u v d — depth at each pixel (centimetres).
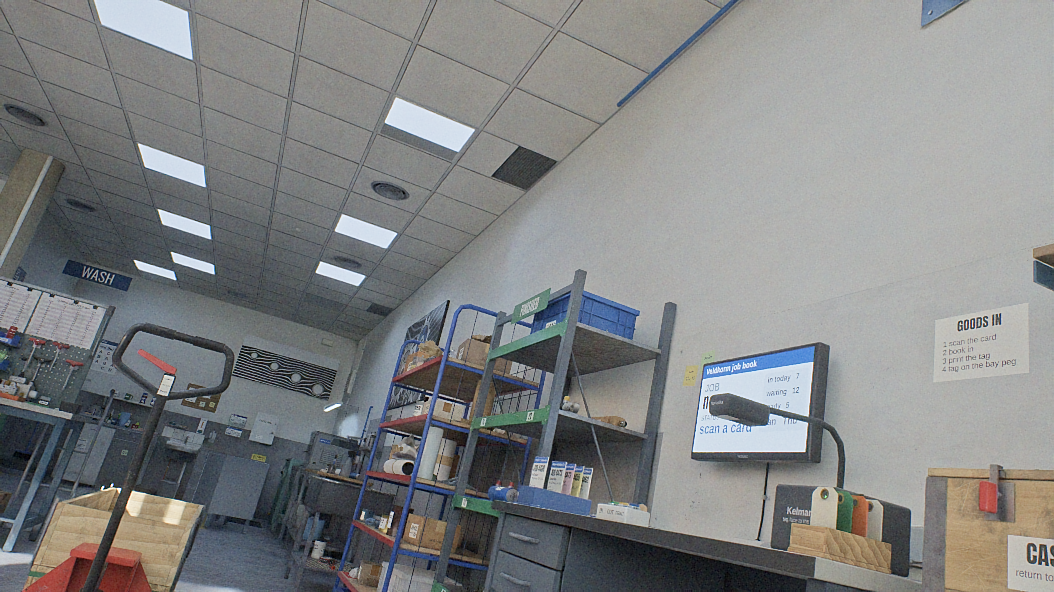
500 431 354.5
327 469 747.0
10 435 1011.9
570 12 336.6
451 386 424.9
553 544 182.2
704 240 273.4
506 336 466.6
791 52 258.5
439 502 488.4
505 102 421.2
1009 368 142.6
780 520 127.3
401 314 899.1
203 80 475.2
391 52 398.2
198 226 792.4
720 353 235.1
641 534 141.4
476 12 350.5
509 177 513.1
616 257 344.3
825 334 193.1
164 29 425.3
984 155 167.8
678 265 285.9
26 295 527.9
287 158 566.2
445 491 331.5
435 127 466.7
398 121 469.7
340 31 389.8
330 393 1194.6
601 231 372.3
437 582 300.7
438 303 705.7
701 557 192.2
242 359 1149.7
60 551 227.6
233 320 1159.8
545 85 396.4
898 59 205.3
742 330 228.0
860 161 206.6
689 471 230.4
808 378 180.3
